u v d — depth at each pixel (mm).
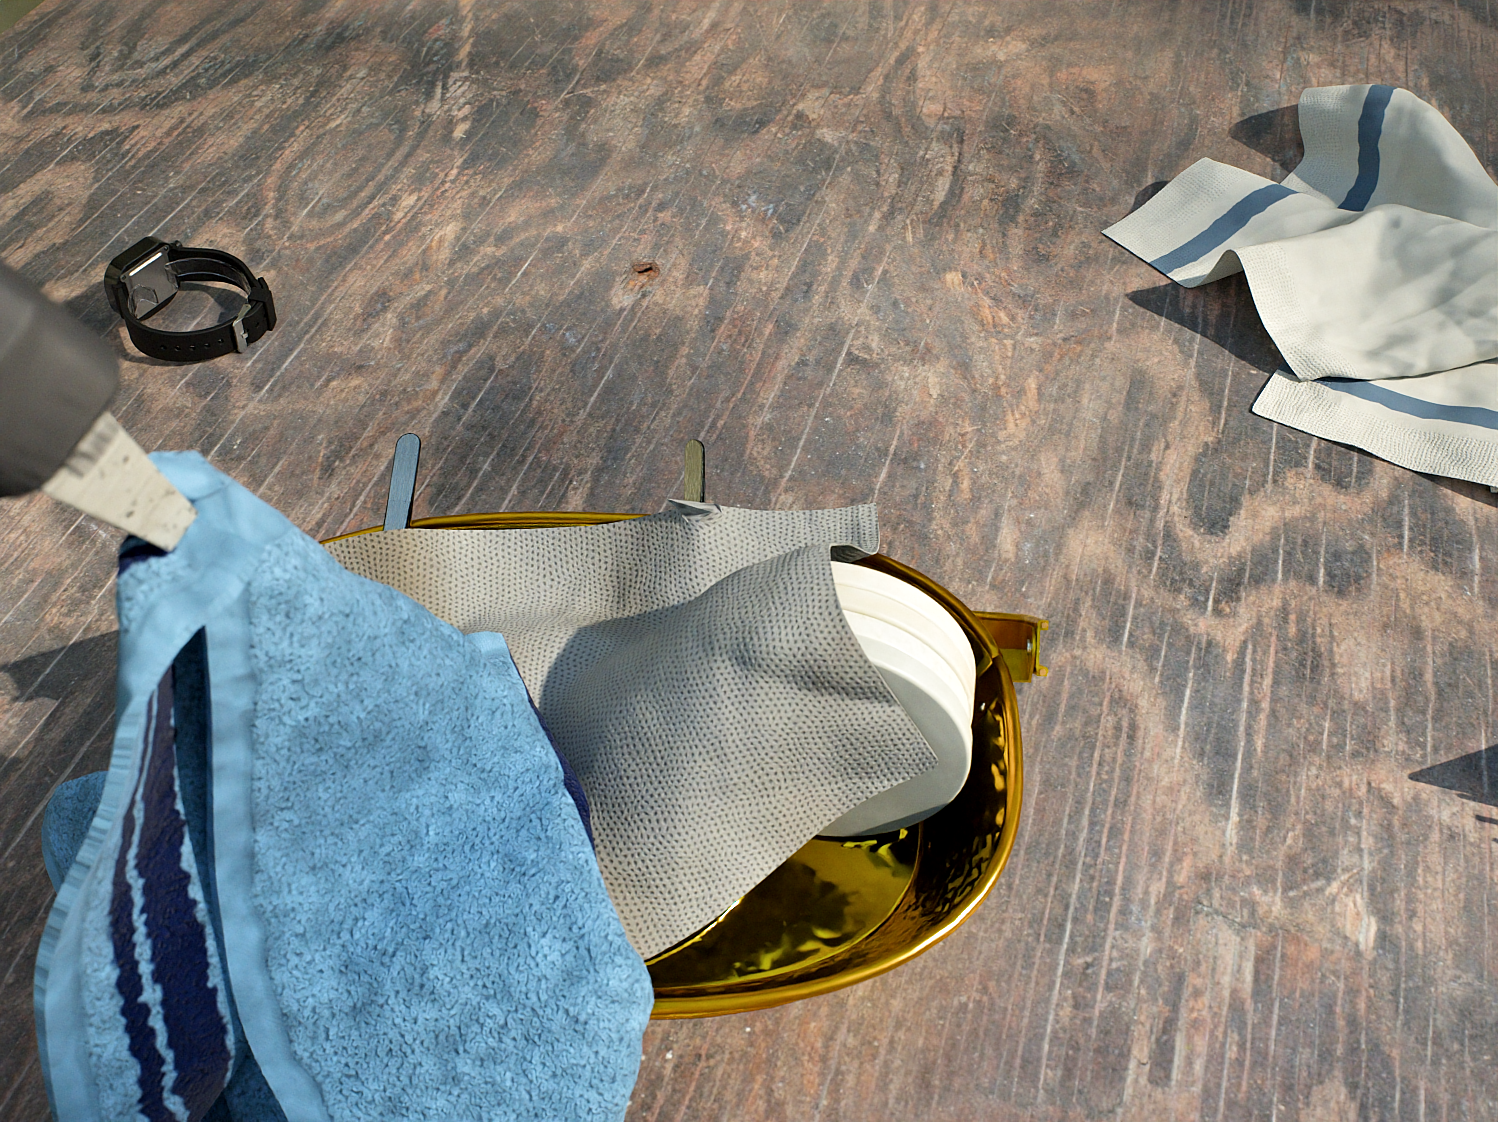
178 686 366
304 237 811
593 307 760
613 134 875
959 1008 491
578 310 758
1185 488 655
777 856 471
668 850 462
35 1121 474
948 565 628
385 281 781
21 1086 482
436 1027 406
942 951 505
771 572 464
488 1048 406
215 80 934
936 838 505
